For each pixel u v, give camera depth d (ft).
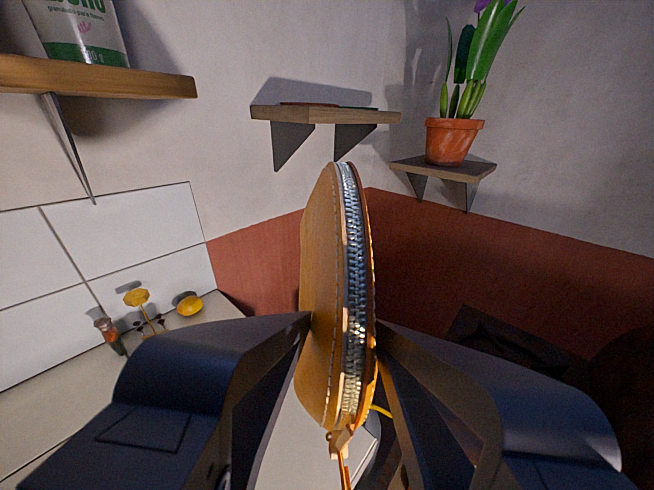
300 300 0.510
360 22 2.294
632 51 1.676
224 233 2.022
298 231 2.720
